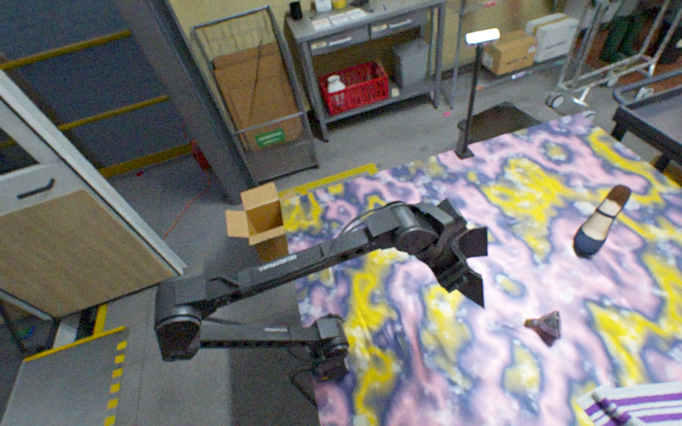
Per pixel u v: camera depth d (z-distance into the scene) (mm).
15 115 1289
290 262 562
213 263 2252
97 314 2171
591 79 2894
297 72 2805
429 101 3058
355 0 2432
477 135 2141
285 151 2800
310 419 1573
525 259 1038
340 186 1369
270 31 2532
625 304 909
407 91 2822
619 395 778
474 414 803
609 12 3218
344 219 1254
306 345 767
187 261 2298
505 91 2976
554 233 1080
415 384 864
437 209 615
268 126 2785
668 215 1058
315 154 2579
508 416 790
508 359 868
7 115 1281
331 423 837
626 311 897
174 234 2482
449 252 670
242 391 1700
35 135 1358
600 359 836
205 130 2081
